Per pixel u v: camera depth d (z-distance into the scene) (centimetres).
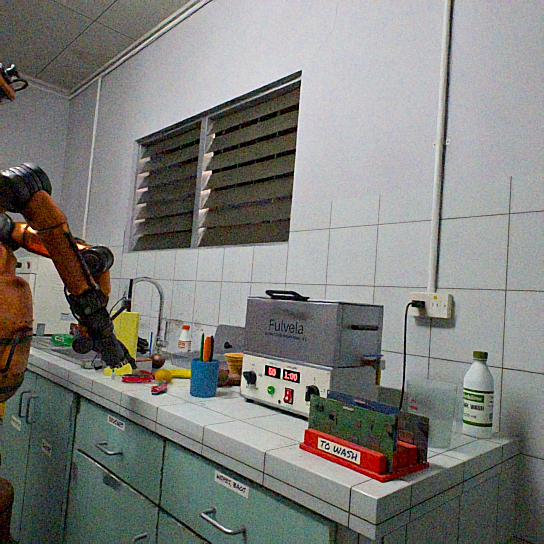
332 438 84.7
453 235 129.2
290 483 81.6
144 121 272.5
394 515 72.3
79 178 338.4
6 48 307.9
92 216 314.3
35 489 172.0
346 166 159.6
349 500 72.5
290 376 115.3
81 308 109.7
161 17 260.7
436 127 136.5
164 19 262.3
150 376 143.7
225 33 220.7
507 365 115.8
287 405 115.3
